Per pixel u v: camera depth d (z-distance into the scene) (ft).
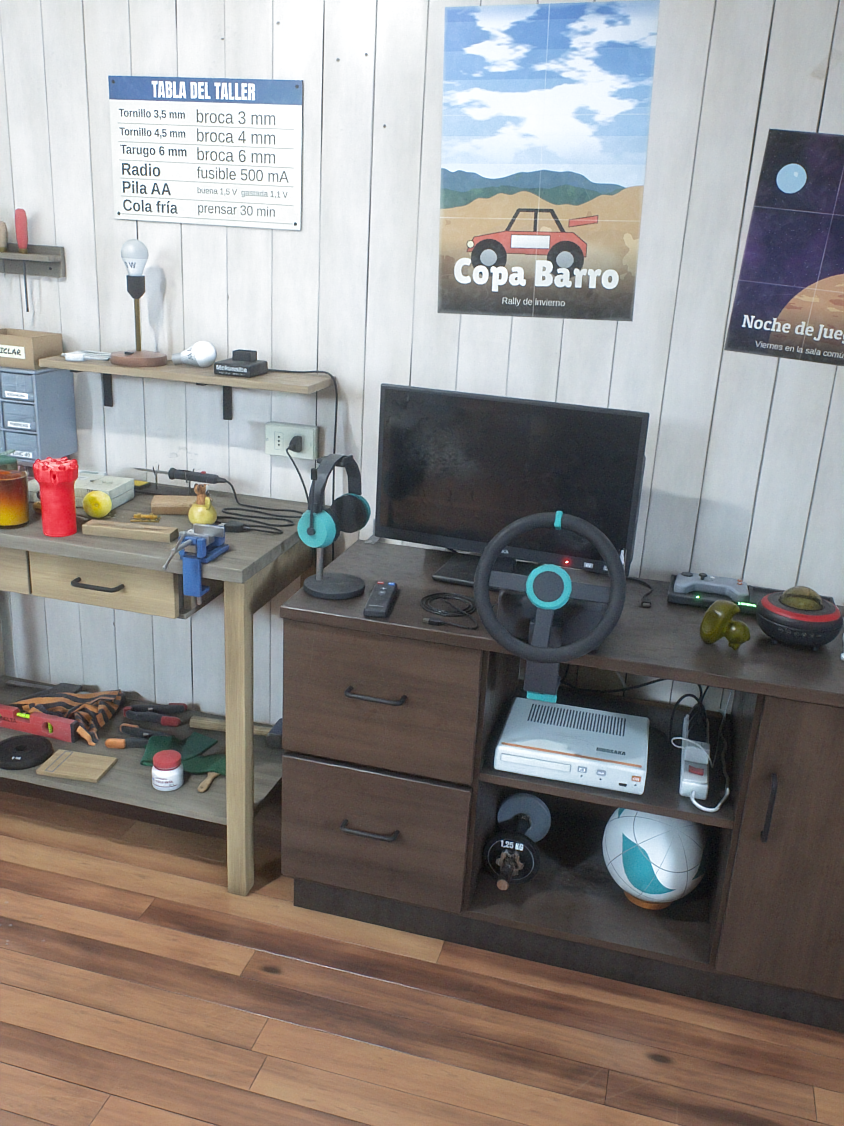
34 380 7.537
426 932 6.866
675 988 6.472
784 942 6.054
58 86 7.317
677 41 6.179
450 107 6.640
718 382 6.730
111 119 7.264
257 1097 5.552
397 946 6.769
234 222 7.254
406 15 6.546
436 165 6.781
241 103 6.981
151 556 6.398
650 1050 6.028
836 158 6.139
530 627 5.776
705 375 6.734
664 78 6.259
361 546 7.447
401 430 6.785
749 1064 5.970
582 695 7.481
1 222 7.601
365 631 6.170
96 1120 5.357
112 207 7.491
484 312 6.991
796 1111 5.664
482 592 5.631
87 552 6.516
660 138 6.368
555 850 7.374
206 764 7.680
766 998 6.317
